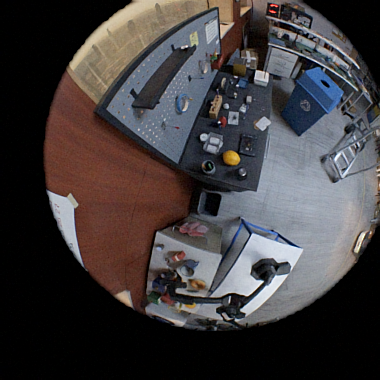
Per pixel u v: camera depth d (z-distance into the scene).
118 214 0.365
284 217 1.339
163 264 0.577
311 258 1.090
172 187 0.835
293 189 1.432
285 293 0.923
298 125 1.515
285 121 1.721
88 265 0.128
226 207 1.433
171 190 0.828
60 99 0.086
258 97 0.833
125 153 0.373
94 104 0.205
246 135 0.732
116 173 0.345
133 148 0.408
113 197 0.338
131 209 0.444
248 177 0.676
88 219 0.217
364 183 1.276
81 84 0.138
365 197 1.188
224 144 0.740
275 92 1.899
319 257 1.064
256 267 0.646
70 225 0.129
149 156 0.517
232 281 0.626
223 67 0.957
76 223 0.161
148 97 0.287
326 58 1.151
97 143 0.250
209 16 0.438
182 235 0.759
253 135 0.747
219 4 0.725
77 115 0.162
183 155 0.736
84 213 0.205
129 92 0.263
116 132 0.313
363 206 1.146
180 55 0.341
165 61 0.337
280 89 1.919
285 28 1.360
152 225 0.640
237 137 0.749
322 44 1.785
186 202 1.246
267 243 0.705
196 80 0.631
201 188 1.517
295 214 1.335
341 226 1.155
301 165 1.514
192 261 0.567
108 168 0.307
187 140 0.746
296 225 1.289
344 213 1.213
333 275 0.791
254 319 0.707
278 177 1.494
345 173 1.156
